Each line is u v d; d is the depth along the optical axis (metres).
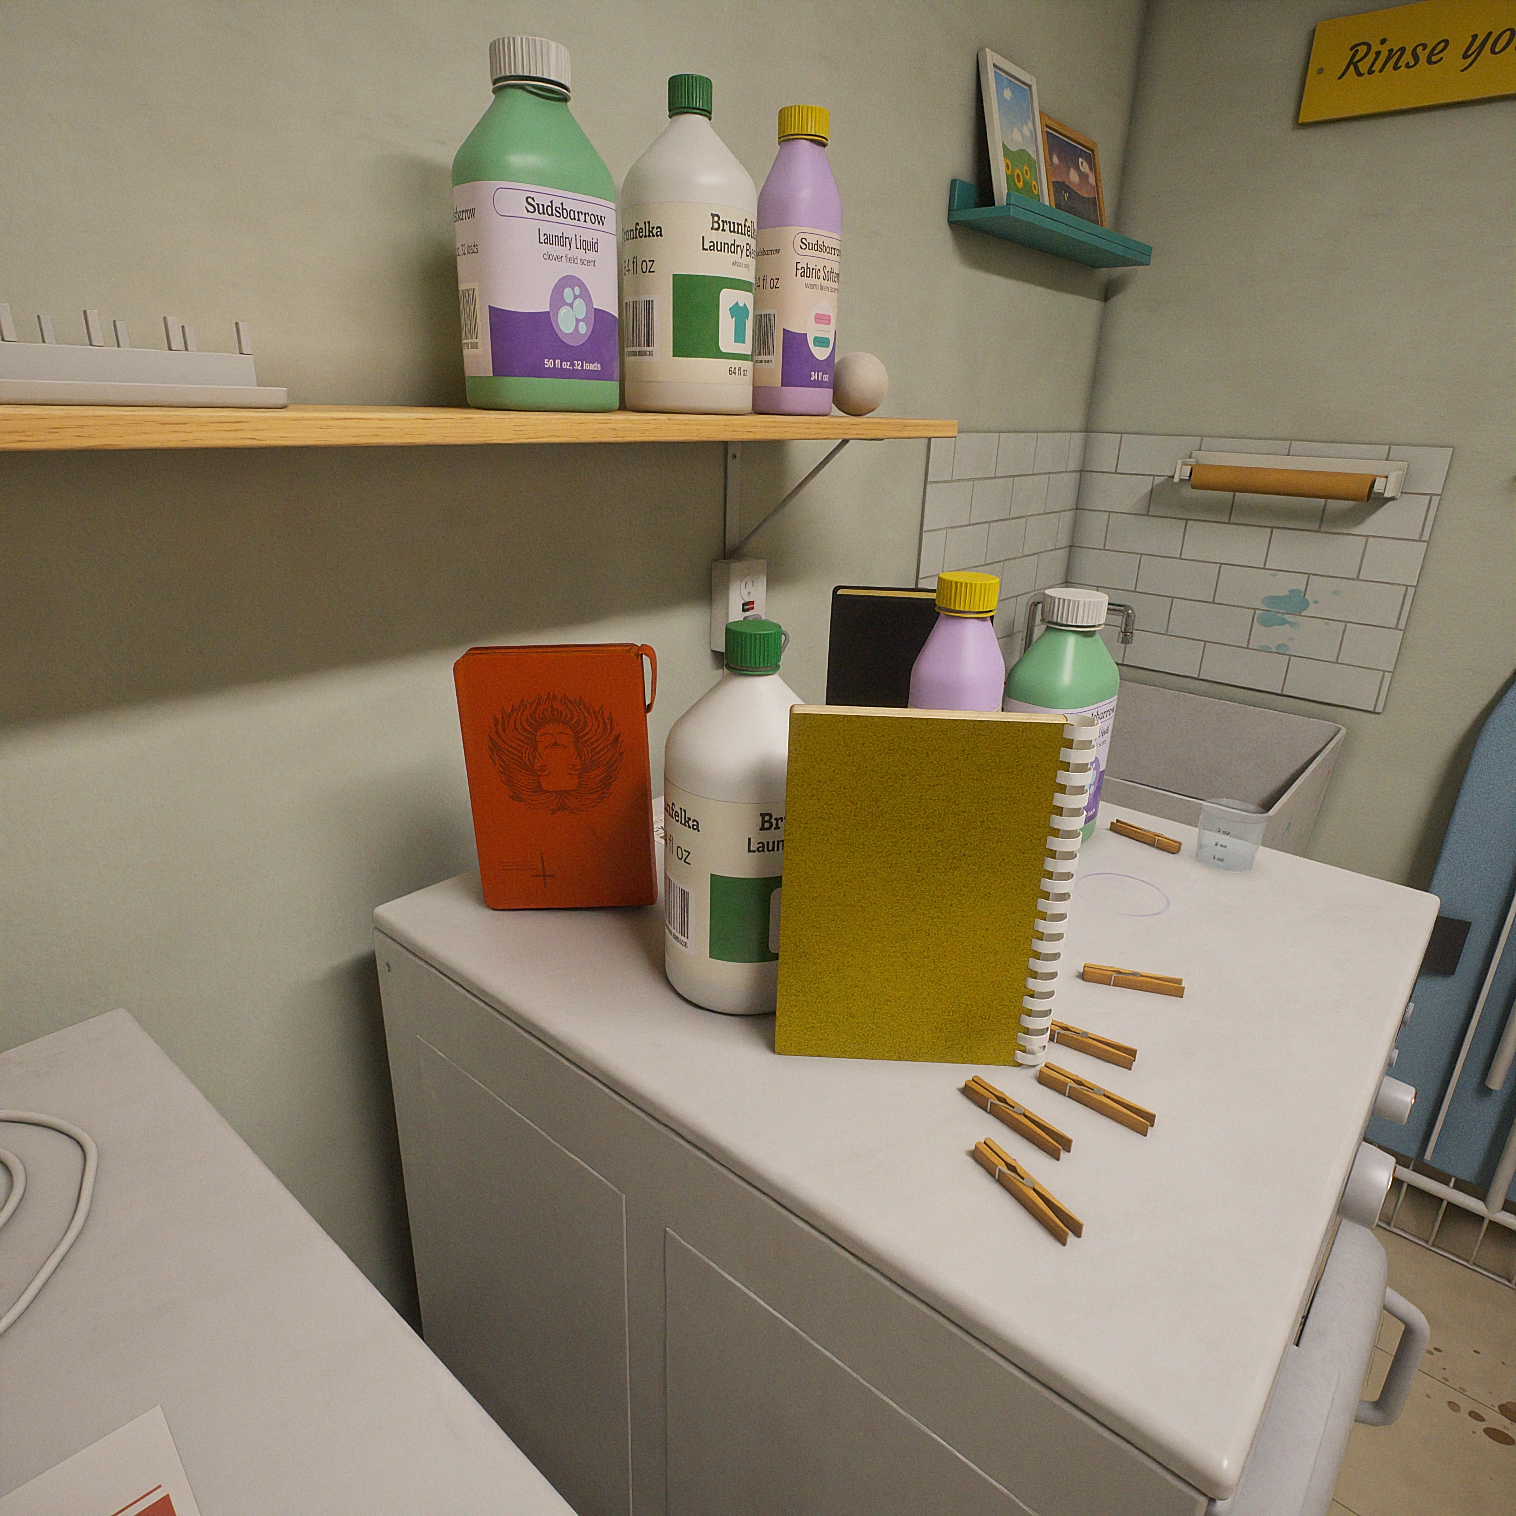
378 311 0.790
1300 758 1.786
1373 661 1.693
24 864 0.694
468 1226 0.832
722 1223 0.583
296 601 0.798
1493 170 1.440
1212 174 1.675
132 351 0.524
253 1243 0.486
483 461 0.899
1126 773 2.005
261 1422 0.402
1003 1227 0.510
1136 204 1.764
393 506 0.842
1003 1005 0.618
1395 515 1.619
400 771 0.913
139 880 0.757
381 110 0.754
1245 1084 0.624
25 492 0.641
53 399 0.481
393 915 0.795
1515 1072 1.583
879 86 1.195
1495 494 1.532
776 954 0.660
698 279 0.816
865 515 1.403
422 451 0.850
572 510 0.993
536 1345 0.801
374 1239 1.031
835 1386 0.547
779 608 1.301
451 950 0.747
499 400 0.729
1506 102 1.413
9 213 0.600
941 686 0.782
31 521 0.648
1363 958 0.775
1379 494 1.622
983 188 1.428
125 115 0.632
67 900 0.721
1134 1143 0.571
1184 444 1.806
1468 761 1.643
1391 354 1.574
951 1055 0.633
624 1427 0.733
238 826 0.807
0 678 0.656
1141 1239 0.505
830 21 1.103
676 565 1.129
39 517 0.650
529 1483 0.383
